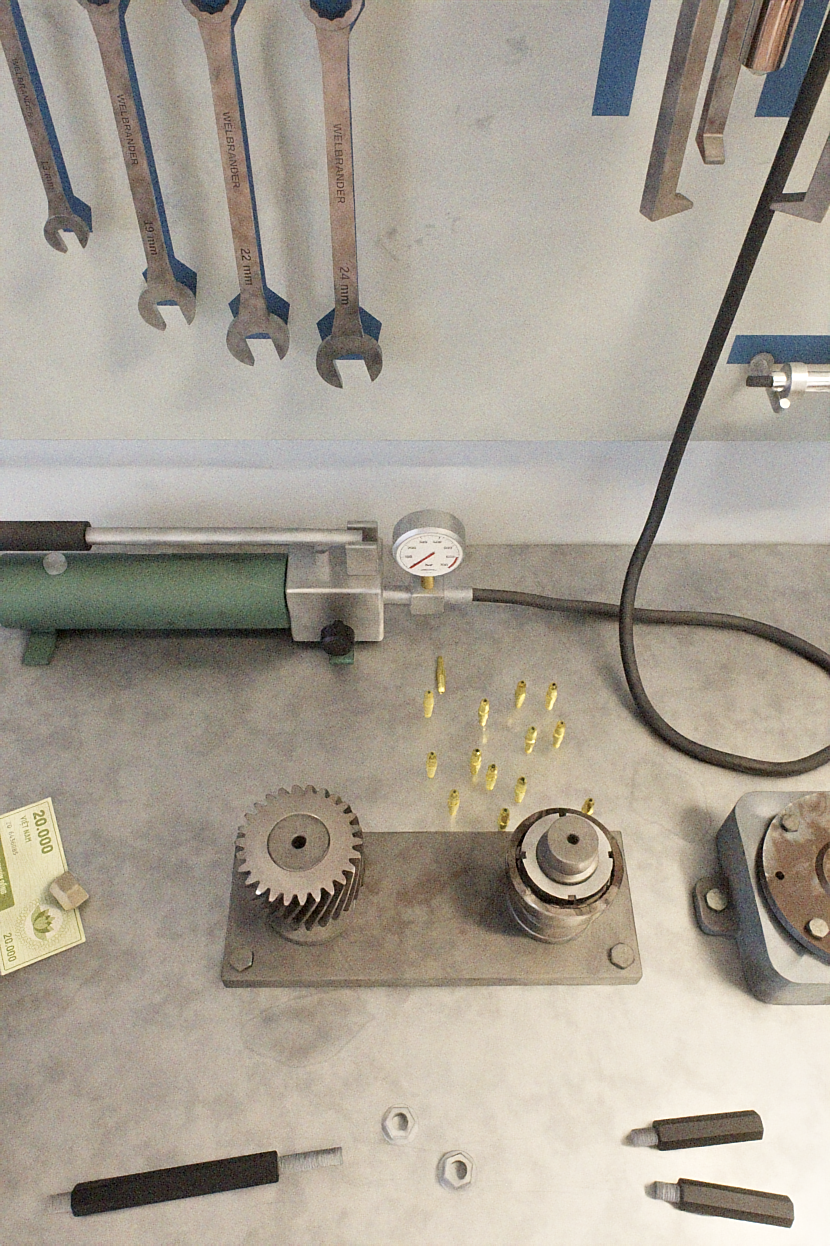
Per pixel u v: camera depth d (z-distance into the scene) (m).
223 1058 0.700
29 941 0.747
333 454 0.904
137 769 0.840
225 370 0.796
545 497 0.954
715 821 0.818
